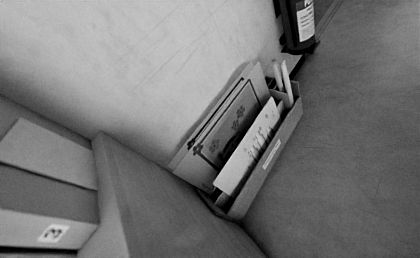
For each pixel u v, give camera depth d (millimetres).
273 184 744
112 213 214
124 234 186
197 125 630
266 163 713
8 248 158
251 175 655
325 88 926
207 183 636
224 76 659
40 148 241
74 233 192
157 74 473
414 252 462
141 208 260
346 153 686
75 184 234
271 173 778
